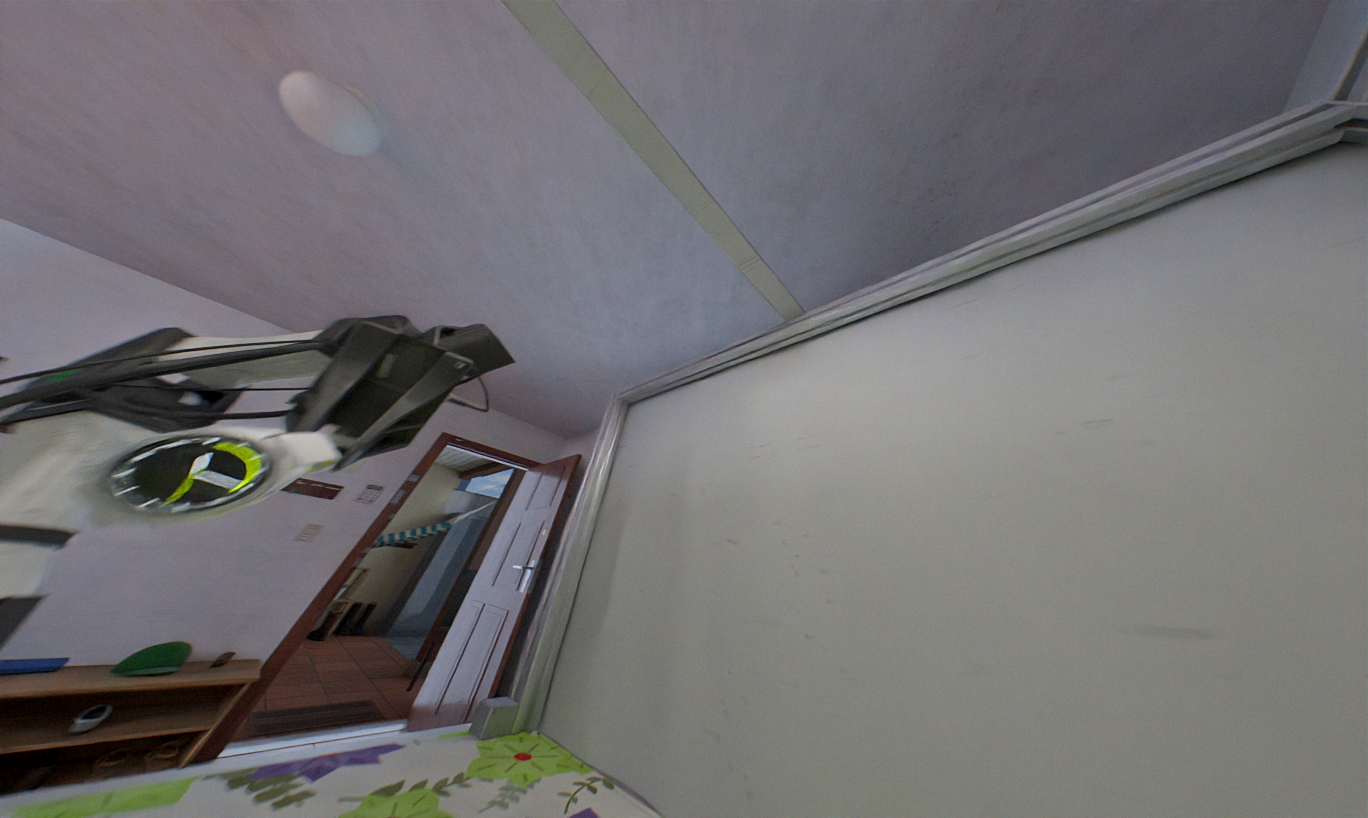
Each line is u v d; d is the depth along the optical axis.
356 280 1.753
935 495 0.328
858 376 0.475
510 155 1.148
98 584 1.409
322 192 1.336
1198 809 0.172
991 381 0.363
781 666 0.320
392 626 3.902
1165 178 0.338
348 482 2.113
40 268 1.640
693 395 0.714
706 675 0.362
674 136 1.053
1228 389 0.253
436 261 1.589
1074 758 0.201
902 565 0.314
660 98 0.974
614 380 2.379
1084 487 0.270
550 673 0.483
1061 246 0.405
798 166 1.092
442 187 1.270
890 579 0.314
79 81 1.081
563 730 0.426
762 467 0.480
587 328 1.909
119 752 1.277
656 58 0.900
